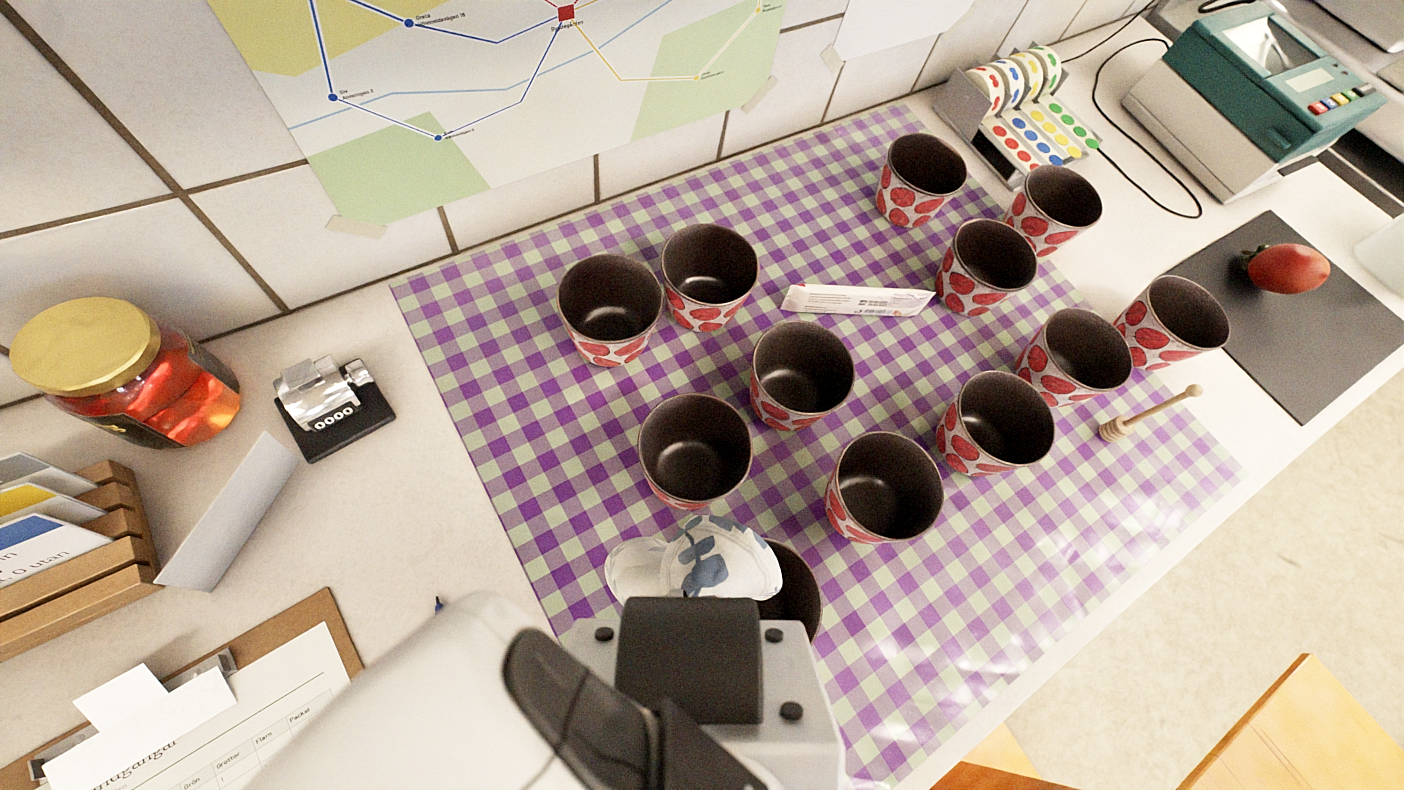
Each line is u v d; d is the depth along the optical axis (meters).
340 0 0.372
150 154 0.389
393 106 0.443
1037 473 0.594
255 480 0.443
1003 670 0.507
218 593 0.447
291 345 0.537
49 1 0.312
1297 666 0.632
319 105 0.415
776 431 0.571
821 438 0.575
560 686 0.103
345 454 0.503
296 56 0.384
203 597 0.445
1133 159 0.831
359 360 0.494
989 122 0.771
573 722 0.099
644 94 0.564
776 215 0.687
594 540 0.503
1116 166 0.815
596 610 0.480
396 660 0.096
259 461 0.438
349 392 0.476
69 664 0.419
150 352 0.414
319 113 0.419
